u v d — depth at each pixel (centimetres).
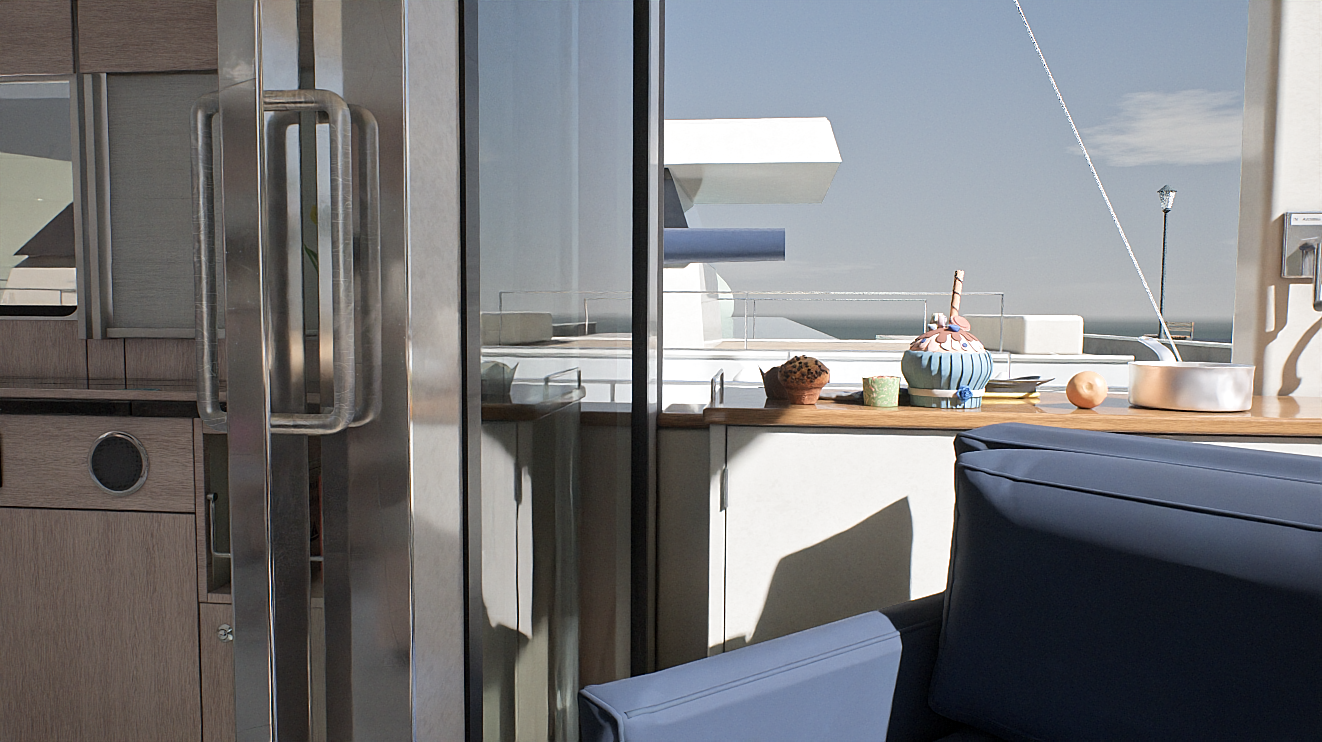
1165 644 98.4
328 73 64.0
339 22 63.7
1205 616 95.5
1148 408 166.4
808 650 115.0
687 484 210.7
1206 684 94.8
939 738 128.7
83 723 176.2
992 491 118.2
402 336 64.6
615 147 207.5
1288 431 152.4
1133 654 100.9
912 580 162.5
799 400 168.3
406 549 65.6
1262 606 91.5
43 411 170.9
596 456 212.7
